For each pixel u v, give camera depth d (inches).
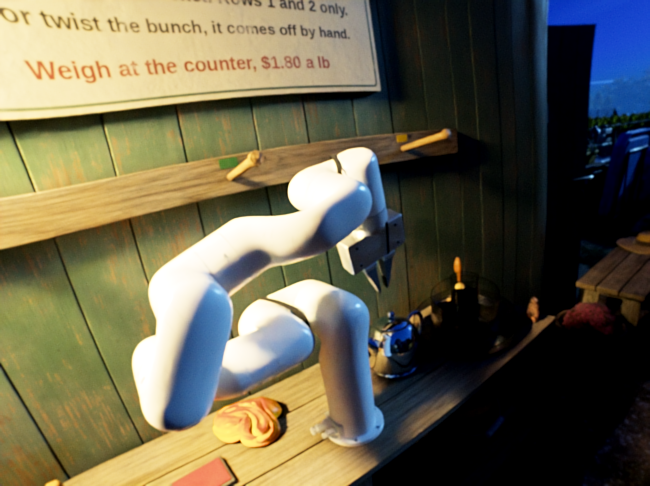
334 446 25.49
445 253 45.70
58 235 21.15
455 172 43.87
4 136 19.23
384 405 29.11
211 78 24.91
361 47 31.71
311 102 30.70
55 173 21.03
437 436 40.02
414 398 29.30
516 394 69.60
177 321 13.78
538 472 51.46
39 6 18.64
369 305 39.62
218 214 28.13
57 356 23.06
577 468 50.83
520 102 50.34
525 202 56.26
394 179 38.08
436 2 36.74
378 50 33.56
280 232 17.42
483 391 42.53
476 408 35.69
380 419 27.04
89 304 23.75
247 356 19.34
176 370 13.99
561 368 70.94
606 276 77.39
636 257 84.05
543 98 54.38
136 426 27.27
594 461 50.83
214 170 26.35
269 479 23.18
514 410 45.06
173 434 28.67
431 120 39.70
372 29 31.97
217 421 27.51
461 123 42.88
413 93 37.35
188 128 25.36
